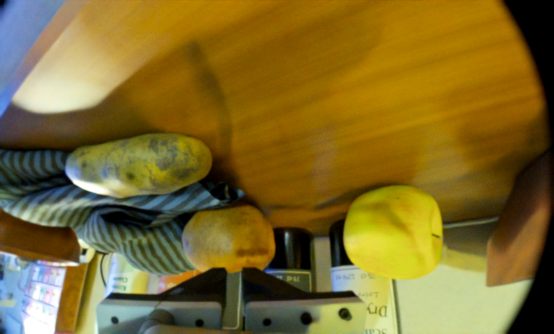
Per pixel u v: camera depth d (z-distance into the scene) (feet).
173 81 0.395
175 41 0.330
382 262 0.603
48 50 0.336
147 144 0.465
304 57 0.347
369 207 0.643
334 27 0.304
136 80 0.394
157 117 0.478
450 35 0.296
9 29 2.952
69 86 0.405
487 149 0.524
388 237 0.583
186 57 0.353
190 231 0.767
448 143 0.514
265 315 0.281
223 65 0.365
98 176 0.490
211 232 0.745
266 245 0.768
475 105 0.405
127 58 0.355
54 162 0.588
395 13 0.280
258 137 0.526
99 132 0.528
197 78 0.388
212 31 0.316
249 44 0.332
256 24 0.306
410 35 0.303
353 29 0.304
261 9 0.288
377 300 0.841
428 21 0.283
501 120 0.432
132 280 1.430
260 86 0.399
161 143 0.465
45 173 0.606
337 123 0.474
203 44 0.334
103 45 0.334
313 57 0.346
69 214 0.784
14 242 0.927
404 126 0.472
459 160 0.574
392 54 0.332
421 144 0.523
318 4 0.279
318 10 0.285
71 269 2.282
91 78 0.389
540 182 0.470
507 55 0.305
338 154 0.575
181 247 0.877
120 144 0.485
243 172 0.675
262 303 0.289
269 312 0.281
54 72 0.375
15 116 0.478
